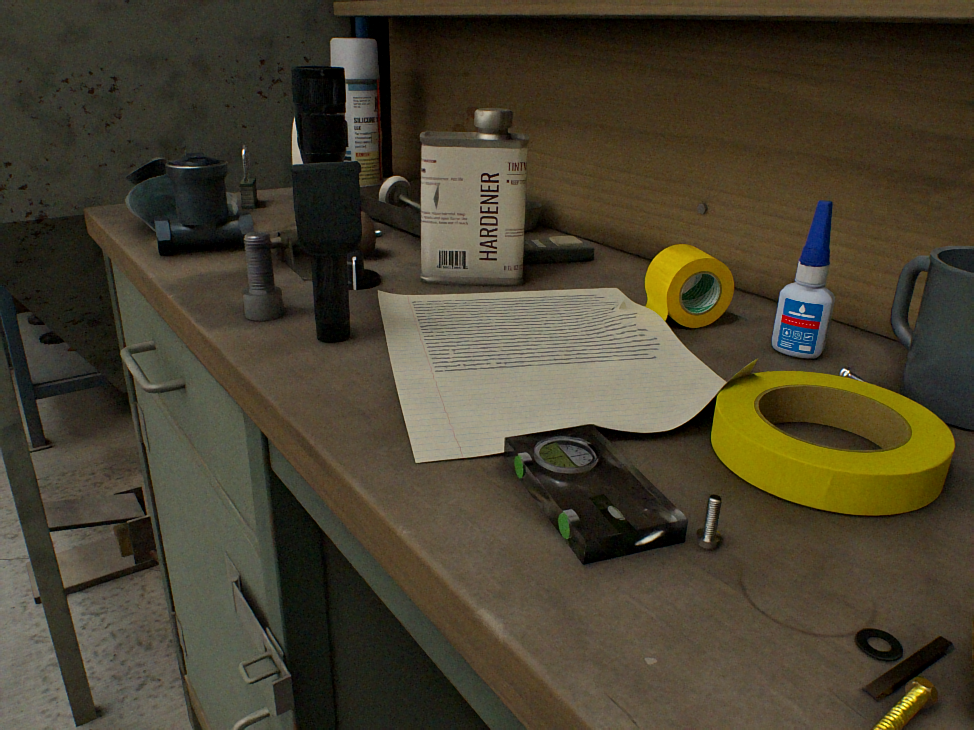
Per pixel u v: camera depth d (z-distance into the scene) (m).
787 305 0.551
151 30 1.009
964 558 0.346
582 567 0.336
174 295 0.658
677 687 0.275
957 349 0.450
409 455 0.421
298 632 0.638
